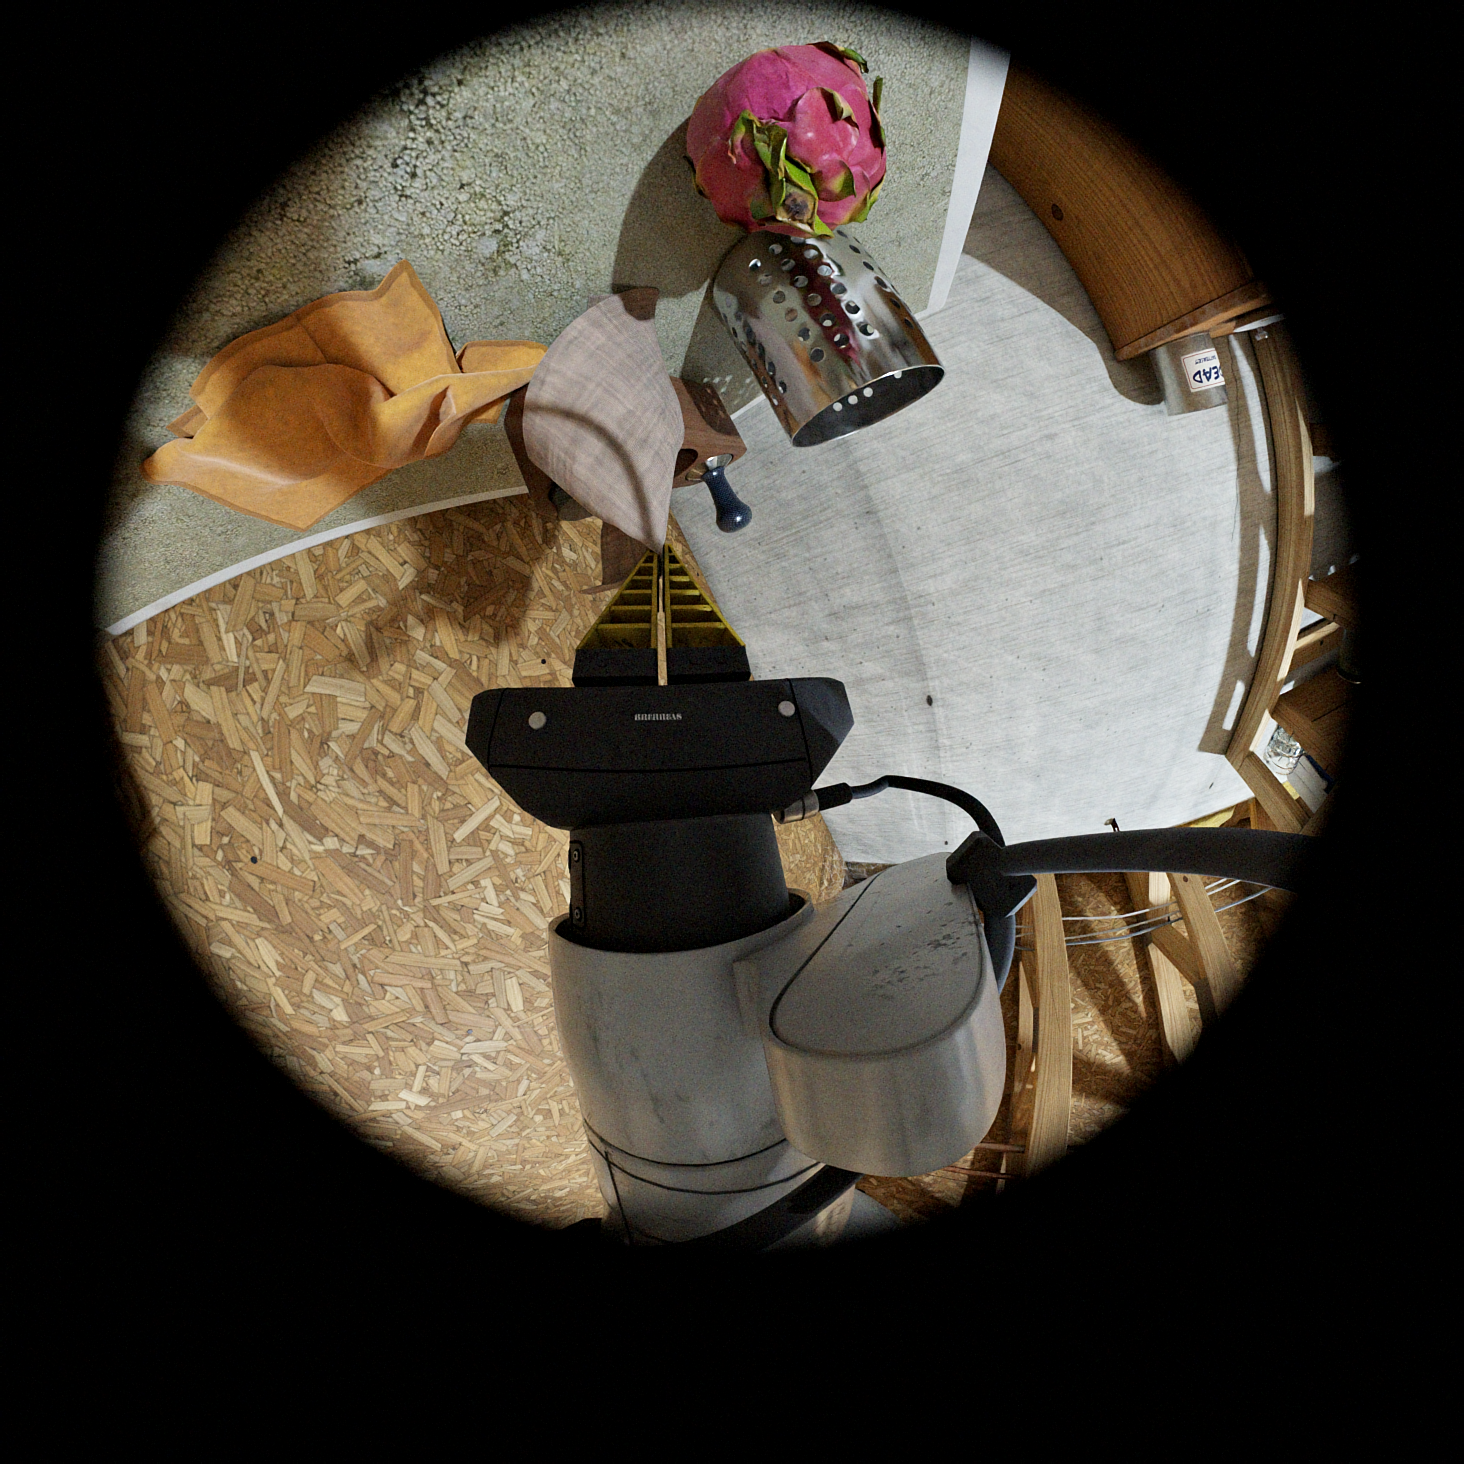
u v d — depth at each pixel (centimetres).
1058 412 25.5
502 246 5.7
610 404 12.7
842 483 48.5
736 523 31.4
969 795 6.6
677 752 8.1
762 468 53.8
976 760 55.3
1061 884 53.9
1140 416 17.0
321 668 14.6
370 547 20.3
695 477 31.5
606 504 14.6
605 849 5.4
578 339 11.0
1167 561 21.5
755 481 55.5
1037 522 34.4
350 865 11.1
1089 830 42.3
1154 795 29.1
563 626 39.8
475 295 7.2
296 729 11.3
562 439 13.0
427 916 14.5
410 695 21.9
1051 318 18.9
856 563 53.3
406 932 12.0
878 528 48.8
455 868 19.3
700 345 20.2
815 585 58.9
